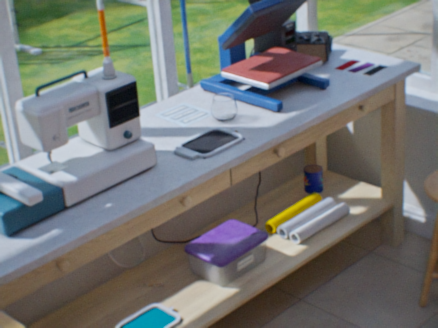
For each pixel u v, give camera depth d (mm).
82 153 2869
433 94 3820
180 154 2996
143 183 2842
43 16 7385
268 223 3638
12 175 2695
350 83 3459
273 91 3406
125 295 3334
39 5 7684
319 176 3889
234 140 3069
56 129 2699
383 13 6808
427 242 3921
